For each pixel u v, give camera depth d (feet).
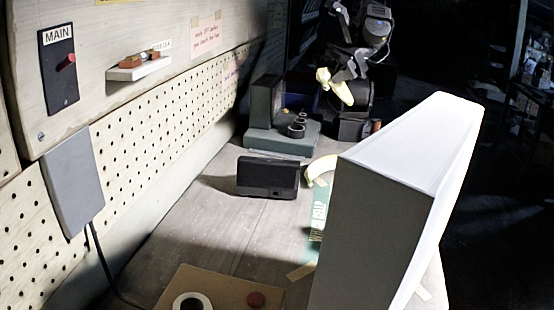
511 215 7.003
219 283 1.421
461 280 5.230
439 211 0.711
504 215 7.009
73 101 0.994
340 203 0.681
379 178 0.597
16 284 0.834
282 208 2.218
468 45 20.552
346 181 0.651
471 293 4.923
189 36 1.774
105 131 1.308
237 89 2.970
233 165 2.680
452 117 0.915
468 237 6.315
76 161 1.094
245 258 1.793
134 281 1.558
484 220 6.843
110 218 1.427
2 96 0.728
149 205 1.882
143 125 1.606
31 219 0.922
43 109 0.868
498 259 5.640
